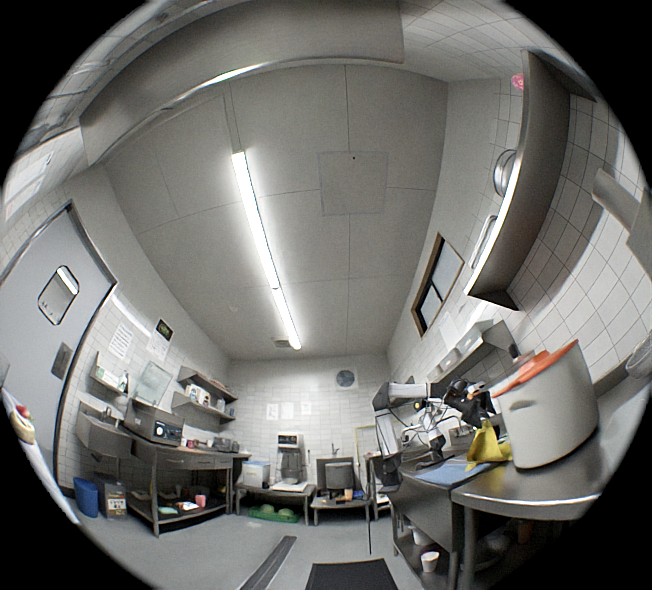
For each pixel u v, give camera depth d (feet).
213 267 5.481
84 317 2.313
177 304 6.494
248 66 0.727
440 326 4.655
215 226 4.490
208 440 5.892
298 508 4.756
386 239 5.118
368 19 0.406
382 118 2.846
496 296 2.263
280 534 2.744
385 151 3.397
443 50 0.816
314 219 4.624
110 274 3.307
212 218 4.310
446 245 4.356
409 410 6.631
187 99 2.010
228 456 5.070
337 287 6.412
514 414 0.838
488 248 1.782
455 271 4.100
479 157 2.239
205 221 4.338
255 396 8.947
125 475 1.690
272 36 0.533
